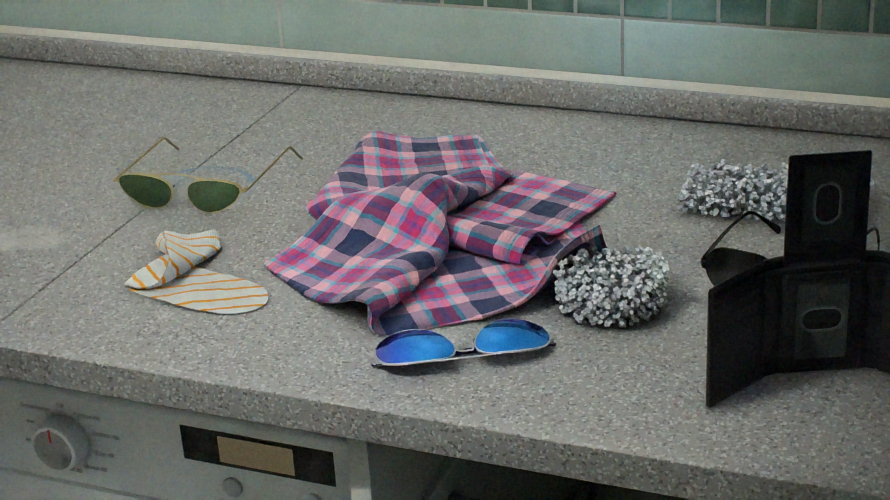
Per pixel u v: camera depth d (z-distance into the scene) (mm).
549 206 1441
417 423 1149
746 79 1604
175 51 1830
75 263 1408
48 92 1811
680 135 1595
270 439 1293
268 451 1299
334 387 1191
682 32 1608
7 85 1840
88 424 1365
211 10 1808
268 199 1508
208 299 1324
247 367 1225
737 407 1136
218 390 1208
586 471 1111
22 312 1328
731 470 1067
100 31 1879
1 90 1825
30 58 1913
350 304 1309
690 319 1255
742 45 1590
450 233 1371
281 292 1335
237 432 1304
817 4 1544
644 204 1453
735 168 1452
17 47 1913
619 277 1275
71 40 1882
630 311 1236
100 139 1671
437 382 1190
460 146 1590
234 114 1716
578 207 1438
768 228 1394
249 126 1682
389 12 1724
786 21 1563
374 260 1337
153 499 1383
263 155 1607
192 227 1461
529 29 1670
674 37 1613
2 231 1476
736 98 1598
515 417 1140
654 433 1112
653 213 1434
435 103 1712
